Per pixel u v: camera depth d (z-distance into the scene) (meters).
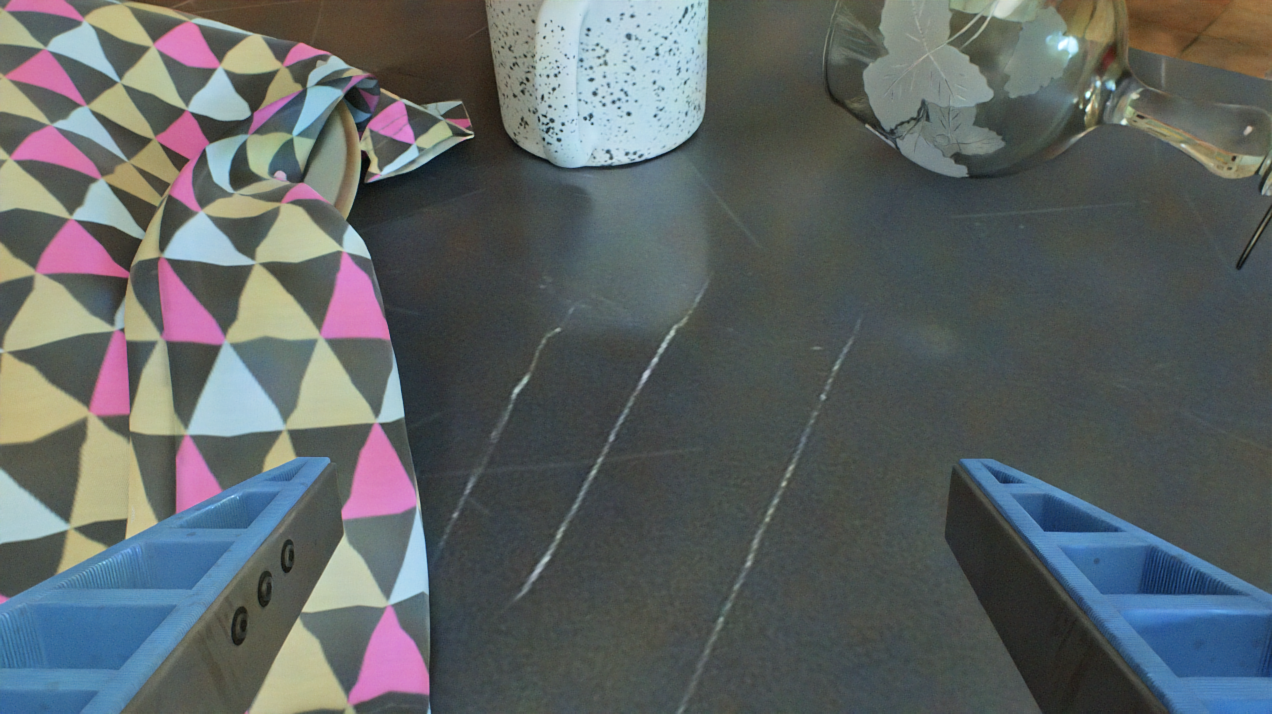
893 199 0.351
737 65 0.443
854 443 0.259
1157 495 0.241
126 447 0.173
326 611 0.194
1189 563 0.104
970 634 0.214
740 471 0.253
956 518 0.132
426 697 0.197
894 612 0.219
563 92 0.321
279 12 0.517
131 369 0.176
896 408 0.269
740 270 0.321
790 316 0.302
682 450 0.260
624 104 0.356
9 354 0.176
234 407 0.184
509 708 0.205
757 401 0.273
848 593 0.223
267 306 0.193
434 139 0.367
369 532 0.197
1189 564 0.104
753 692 0.205
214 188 0.218
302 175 0.261
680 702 0.204
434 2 0.519
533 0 0.335
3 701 0.084
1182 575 0.105
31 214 0.197
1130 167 0.361
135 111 0.258
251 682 0.106
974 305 0.302
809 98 0.415
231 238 0.202
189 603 0.097
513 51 0.355
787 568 0.229
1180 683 0.083
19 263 0.188
